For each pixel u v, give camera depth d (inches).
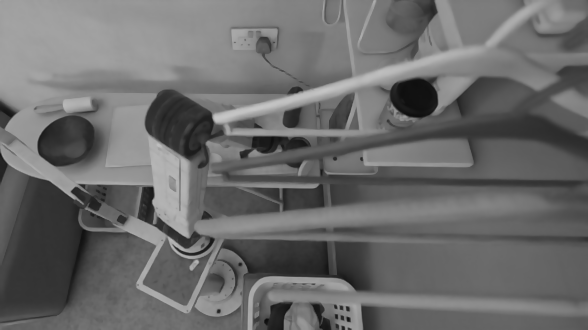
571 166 16.62
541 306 5.98
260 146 30.64
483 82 23.22
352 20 29.80
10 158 41.78
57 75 45.99
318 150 9.44
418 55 25.89
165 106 15.78
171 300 29.72
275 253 69.84
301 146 38.28
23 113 44.52
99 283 68.35
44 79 46.98
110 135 42.56
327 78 44.82
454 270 26.21
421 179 11.93
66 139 41.98
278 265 68.83
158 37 38.37
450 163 23.90
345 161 41.49
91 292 67.67
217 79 45.76
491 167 22.28
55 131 41.17
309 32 36.93
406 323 34.28
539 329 18.31
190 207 21.30
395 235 11.61
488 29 13.42
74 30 37.71
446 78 22.11
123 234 72.41
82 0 33.68
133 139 42.23
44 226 55.96
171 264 30.98
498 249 21.51
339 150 9.23
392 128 23.32
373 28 29.34
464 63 8.62
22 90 49.86
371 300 7.75
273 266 68.78
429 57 8.69
